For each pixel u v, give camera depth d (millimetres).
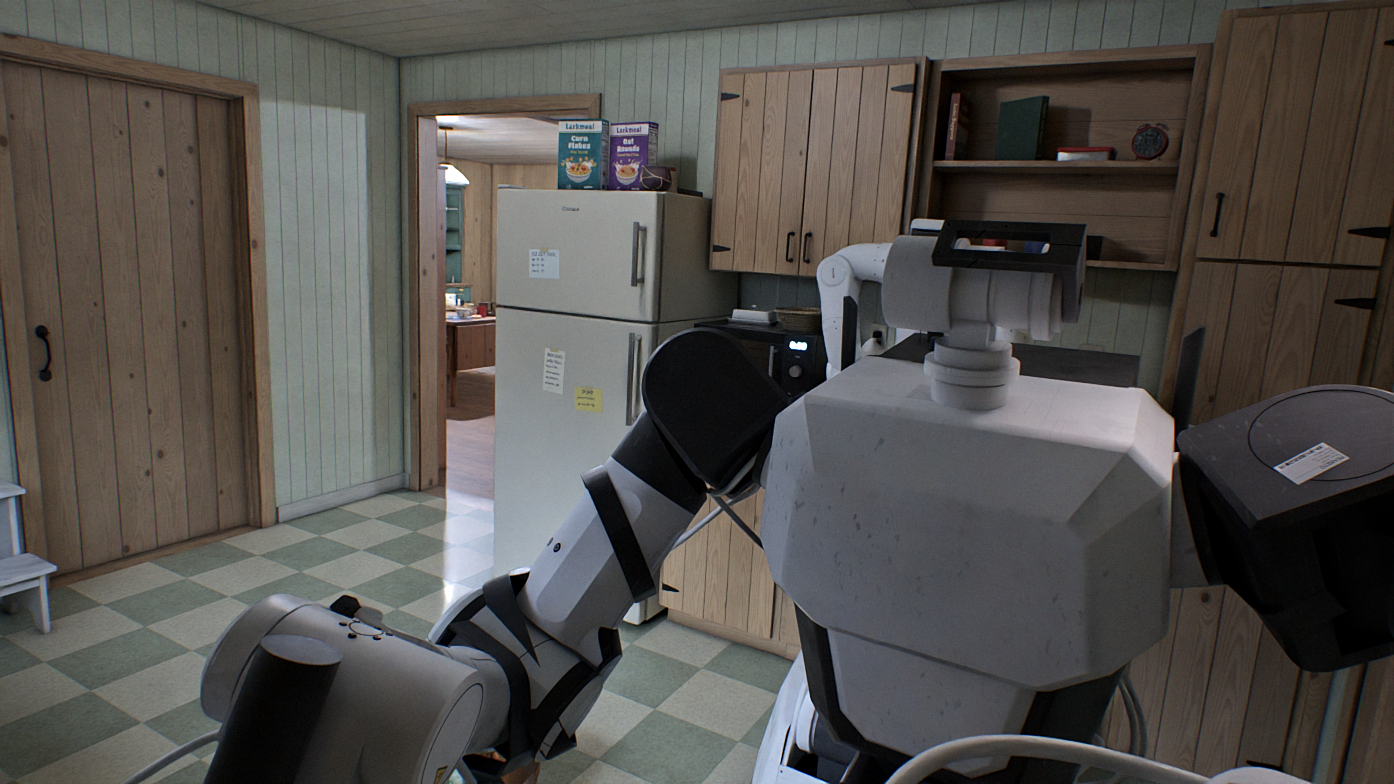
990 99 2823
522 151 8663
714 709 2593
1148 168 2456
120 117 3227
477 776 2131
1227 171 2018
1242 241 2021
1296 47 1919
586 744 2378
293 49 3727
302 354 3977
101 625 2910
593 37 3573
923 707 553
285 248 3825
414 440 4533
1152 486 466
